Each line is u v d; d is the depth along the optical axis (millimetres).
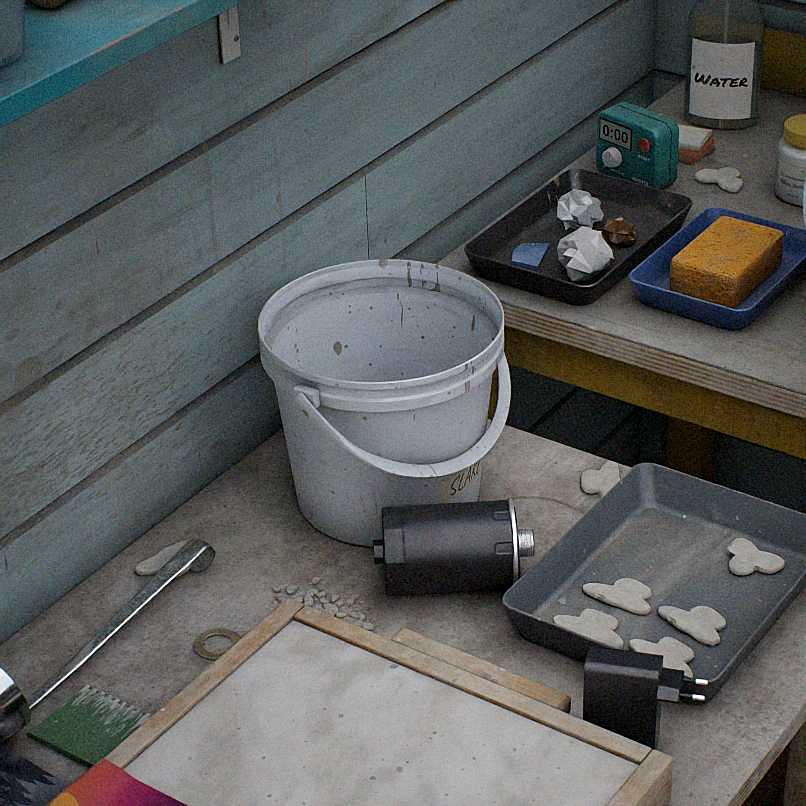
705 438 2604
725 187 2127
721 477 2684
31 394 1653
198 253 1786
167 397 1809
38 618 1733
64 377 1681
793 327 1889
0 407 1631
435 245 2128
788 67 2316
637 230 2054
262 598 1747
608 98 2365
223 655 1613
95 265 1672
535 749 1515
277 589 1754
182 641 1701
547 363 2003
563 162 2317
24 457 1667
